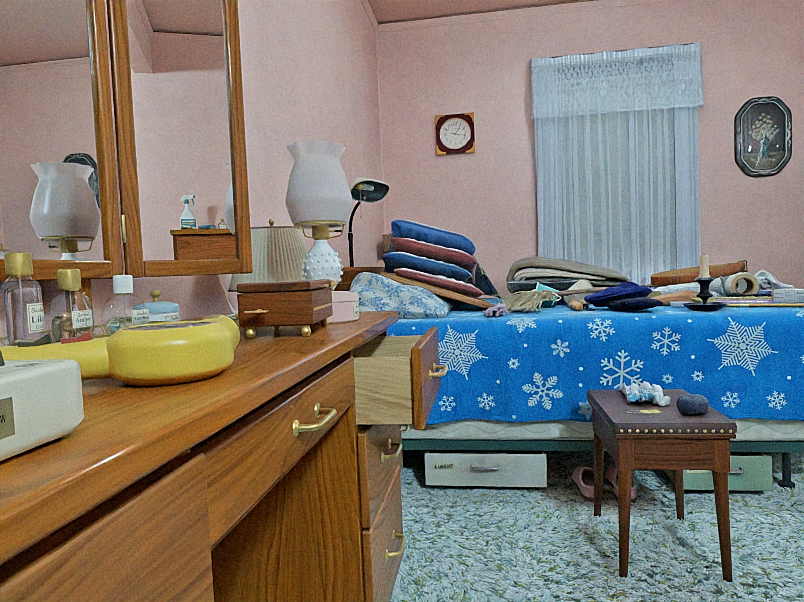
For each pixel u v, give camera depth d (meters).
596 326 1.967
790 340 1.867
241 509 0.505
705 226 3.746
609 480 2.085
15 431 0.291
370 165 3.648
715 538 1.664
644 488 2.049
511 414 1.992
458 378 2.032
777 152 3.632
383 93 4.018
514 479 2.043
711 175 3.722
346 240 2.952
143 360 0.474
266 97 1.919
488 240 3.967
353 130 3.200
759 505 1.884
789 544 1.614
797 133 3.630
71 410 0.331
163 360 0.476
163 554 0.364
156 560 0.357
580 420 1.959
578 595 1.407
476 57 3.906
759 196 3.686
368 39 3.726
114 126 1.120
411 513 1.936
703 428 1.406
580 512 1.877
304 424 0.652
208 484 0.449
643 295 2.209
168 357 0.478
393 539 1.177
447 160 3.978
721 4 3.653
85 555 0.295
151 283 1.225
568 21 3.801
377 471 1.043
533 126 3.876
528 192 3.907
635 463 1.451
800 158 3.636
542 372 1.992
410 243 2.768
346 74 3.079
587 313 2.111
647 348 1.936
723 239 3.734
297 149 1.172
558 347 1.981
